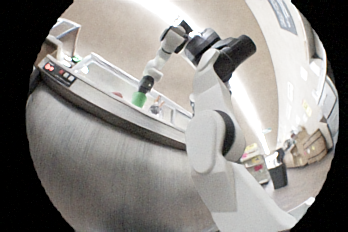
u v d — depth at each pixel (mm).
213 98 312
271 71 2567
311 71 763
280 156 6387
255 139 7109
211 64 361
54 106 179
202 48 486
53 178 92
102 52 2008
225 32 1870
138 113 393
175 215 320
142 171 348
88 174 204
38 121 102
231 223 115
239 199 137
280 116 4401
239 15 1467
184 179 468
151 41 2041
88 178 197
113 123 356
